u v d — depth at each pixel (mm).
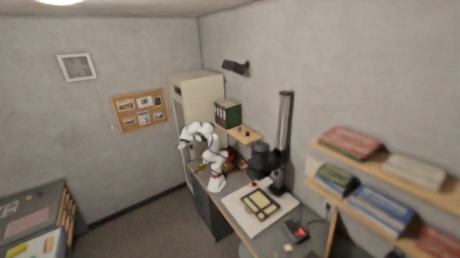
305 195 1696
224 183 2006
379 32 954
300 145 1589
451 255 832
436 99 848
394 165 914
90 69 2020
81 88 2052
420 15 821
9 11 1468
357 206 1065
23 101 1837
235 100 2255
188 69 2640
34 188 2104
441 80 820
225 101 2252
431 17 796
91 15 1909
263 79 1754
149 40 2264
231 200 1776
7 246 1526
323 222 1556
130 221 2675
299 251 1359
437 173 851
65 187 2235
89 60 1987
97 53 2032
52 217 1725
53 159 2116
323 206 1555
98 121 2239
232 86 2229
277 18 1446
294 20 1331
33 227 1639
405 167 897
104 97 2196
